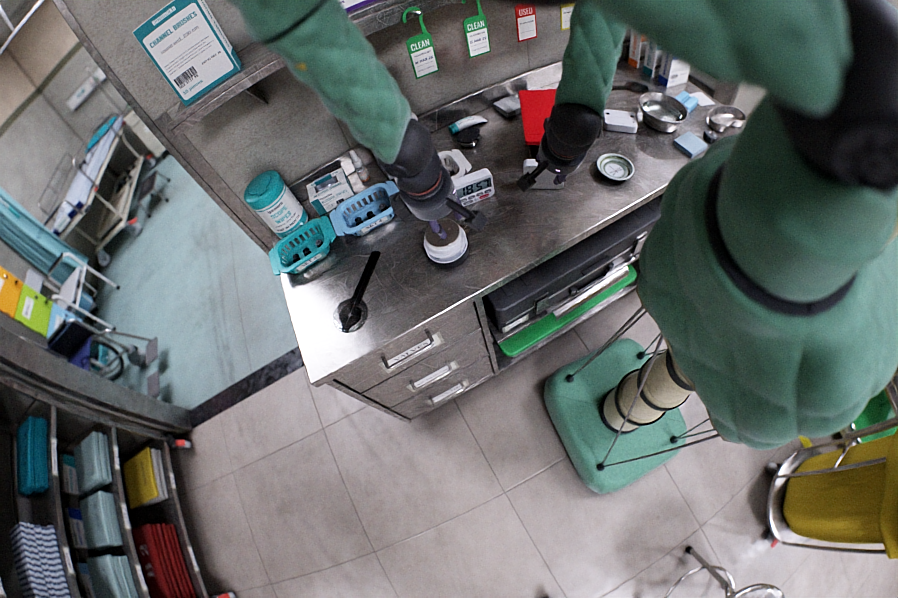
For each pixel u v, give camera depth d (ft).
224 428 5.342
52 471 2.293
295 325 2.594
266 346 5.914
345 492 4.550
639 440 3.607
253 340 6.033
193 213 8.453
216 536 4.447
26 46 4.357
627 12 0.337
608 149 2.785
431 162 1.561
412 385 3.371
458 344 3.239
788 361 0.707
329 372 2.364
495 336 3.518
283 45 0.753
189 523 4.600
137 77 1.600
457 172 2.904
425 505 4.296
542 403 4.624
